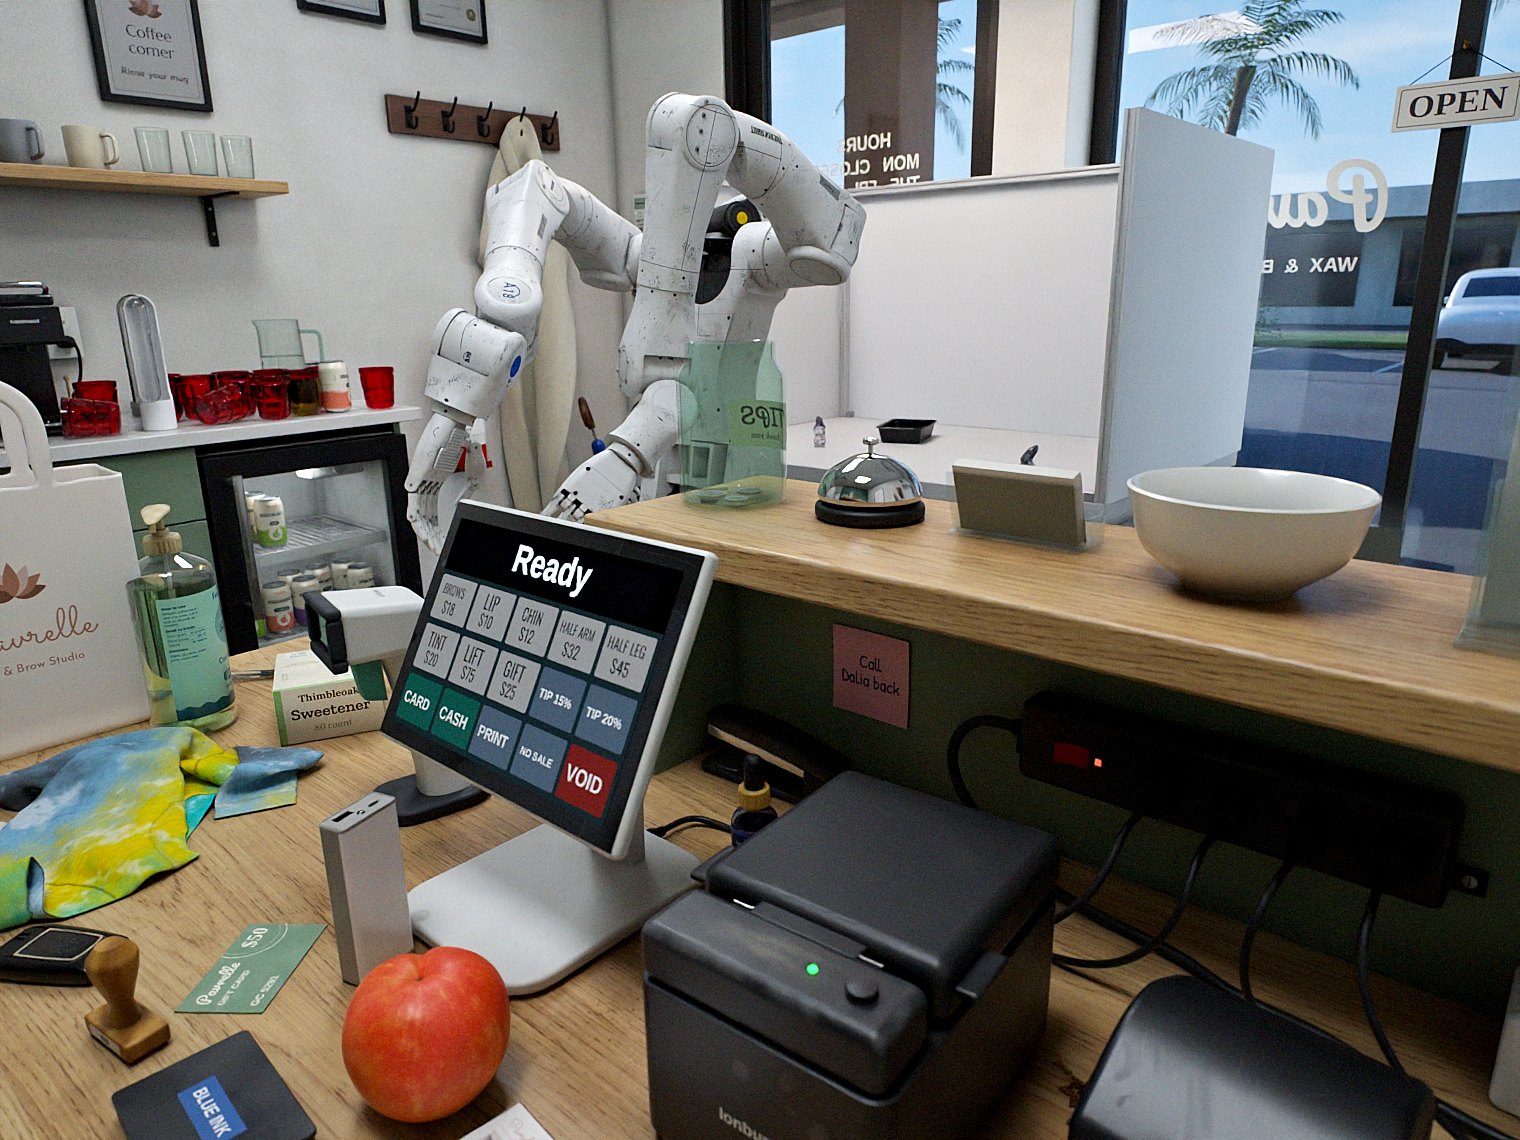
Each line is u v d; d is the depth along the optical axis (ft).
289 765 2.849
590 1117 1.685
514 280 4.104
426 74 9.487
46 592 3.032
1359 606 1.771
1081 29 7.813
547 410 10.537
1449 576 1.940
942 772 2.629
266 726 3.242
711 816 2.642
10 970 2.029
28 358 6.972
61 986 2.029
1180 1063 1.358
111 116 7.663
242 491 7.088
